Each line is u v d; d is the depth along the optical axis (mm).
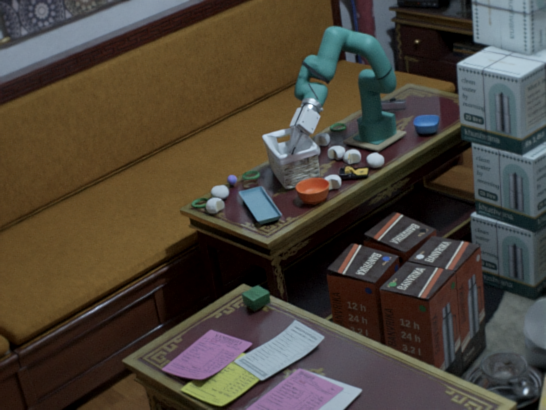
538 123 3962
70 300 3860
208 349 3167
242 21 5027
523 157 3941
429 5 5536
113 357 4052
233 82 5085
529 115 3907
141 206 4421
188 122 4952
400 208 4795
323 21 5414
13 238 4331
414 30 5636
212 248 4075
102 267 4022
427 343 3626
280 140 4810
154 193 4512
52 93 4398
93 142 4603
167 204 4405
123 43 4607
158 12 4810
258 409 2887
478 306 3875
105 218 4372
